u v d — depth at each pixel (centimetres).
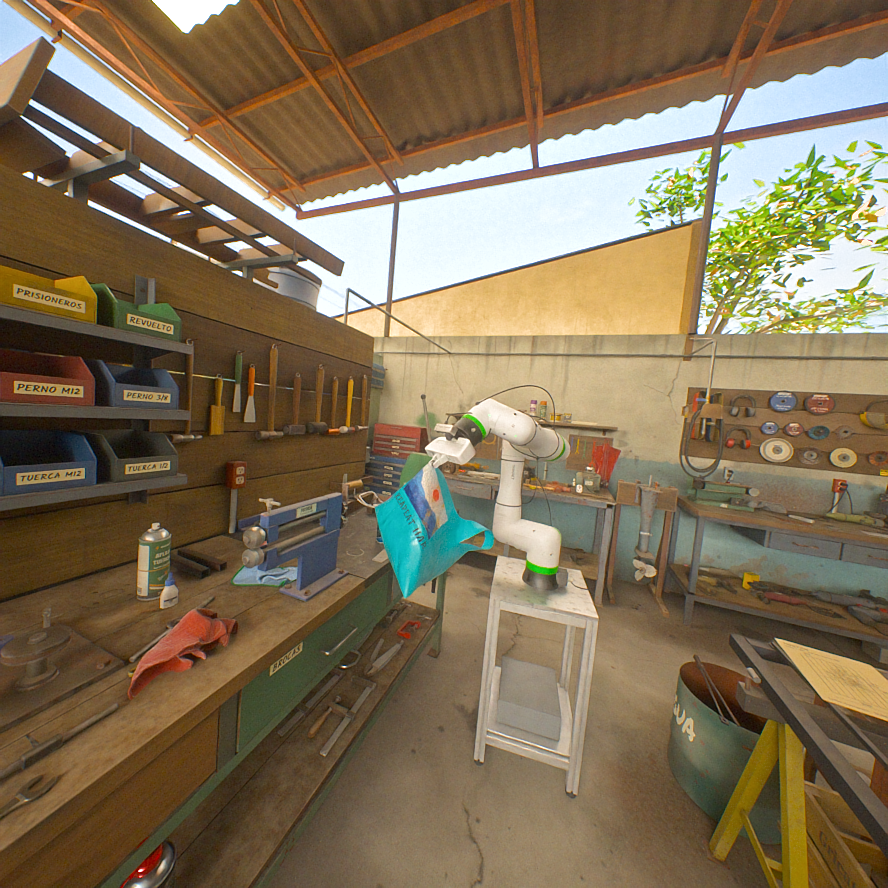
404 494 104.9
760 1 233.3
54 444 84.8
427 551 96.4
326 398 180.0
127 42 289.8
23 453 80.3
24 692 56.6
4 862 38.7
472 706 165.3
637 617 258.4
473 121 352.0
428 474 104.0
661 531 309.4
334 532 105.9
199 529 123.5
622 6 251.0
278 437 149.4
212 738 65.3
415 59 291.9
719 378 290.6
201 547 119.1
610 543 310.8
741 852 115.9
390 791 125.2
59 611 79.2
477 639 216.1
